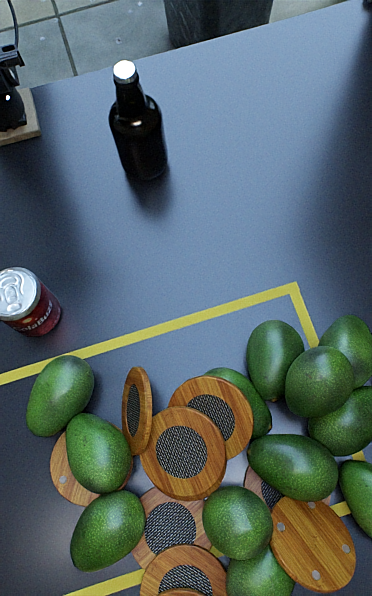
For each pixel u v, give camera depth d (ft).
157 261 2.226
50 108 2.507
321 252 2.203
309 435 1.967
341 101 2.442
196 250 2.234
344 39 2.556
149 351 2.100
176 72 2.541
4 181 2.388
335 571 1.654
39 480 1.960
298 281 2.166
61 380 1.855
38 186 2.371
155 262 2.225
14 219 2.322
